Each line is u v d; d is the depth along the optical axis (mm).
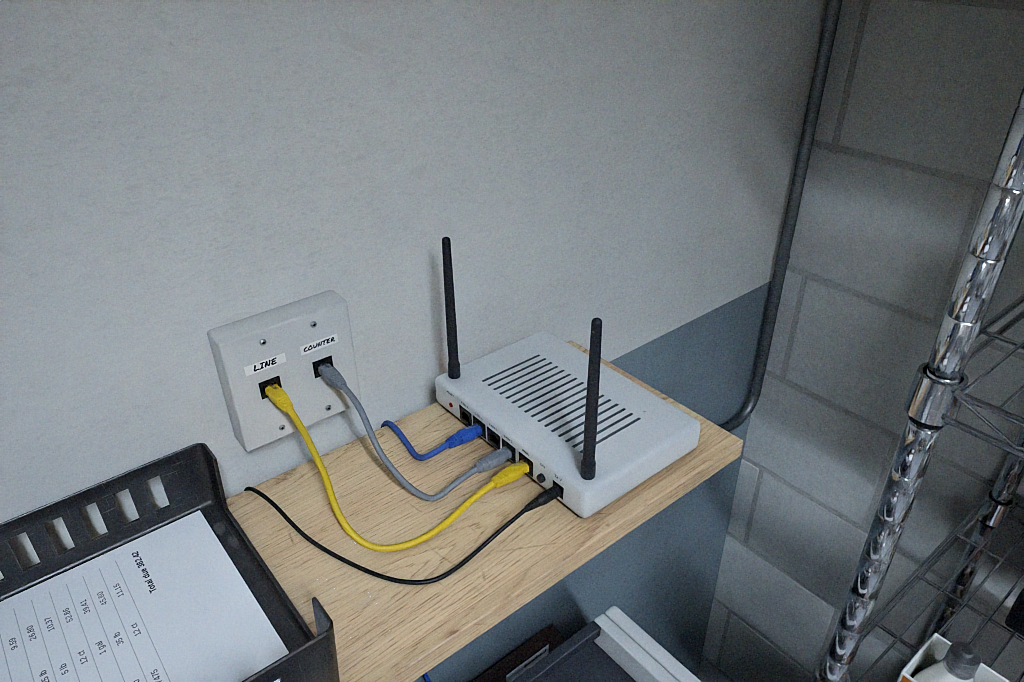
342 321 654
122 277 549
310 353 646
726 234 1053
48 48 464
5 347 518
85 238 522
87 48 477
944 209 968
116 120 504
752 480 1409
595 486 597
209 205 568
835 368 1181
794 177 1076
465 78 668
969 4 869
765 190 1071
